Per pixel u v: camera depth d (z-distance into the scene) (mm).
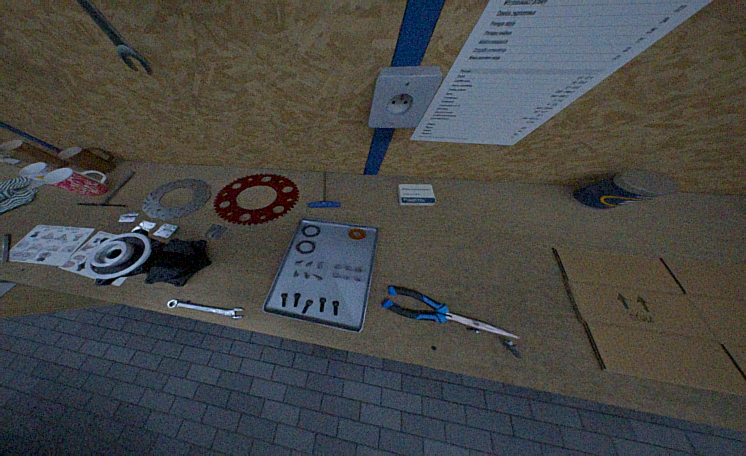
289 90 313
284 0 210
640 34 196
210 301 367
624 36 199
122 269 280
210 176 564
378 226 425
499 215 414
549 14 192
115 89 362
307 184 513
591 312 301
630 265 332
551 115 291
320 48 249
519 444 766
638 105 262
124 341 1095
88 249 457
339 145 426
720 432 740
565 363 276
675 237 358
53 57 316
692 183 387
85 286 406
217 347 1039
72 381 1011
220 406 908
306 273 372
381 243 402
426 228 412
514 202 429
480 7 194
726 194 403
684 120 272
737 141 290
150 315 1161
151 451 844
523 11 192
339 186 499
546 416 801
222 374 973
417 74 232
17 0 245
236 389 935
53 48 301
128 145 554
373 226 405
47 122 499
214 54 275
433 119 327
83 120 469
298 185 514
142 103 387
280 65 277
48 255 458
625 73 230
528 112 292
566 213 403
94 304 986
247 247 424
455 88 273
